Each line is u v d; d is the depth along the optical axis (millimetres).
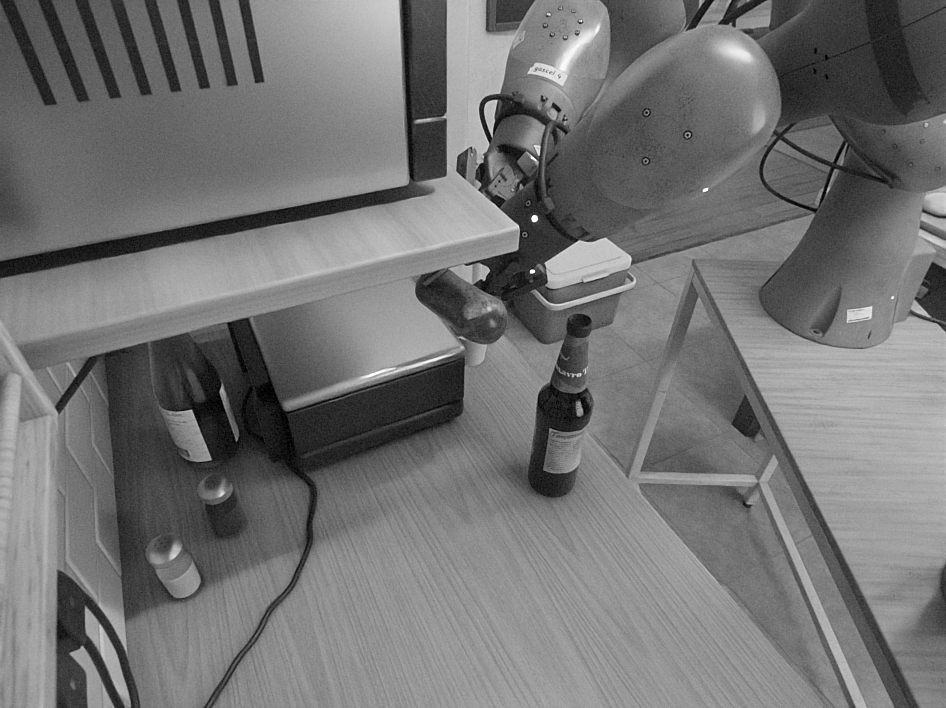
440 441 856
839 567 767
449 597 678
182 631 640
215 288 366
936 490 843
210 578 687
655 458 2012
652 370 2356
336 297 869
